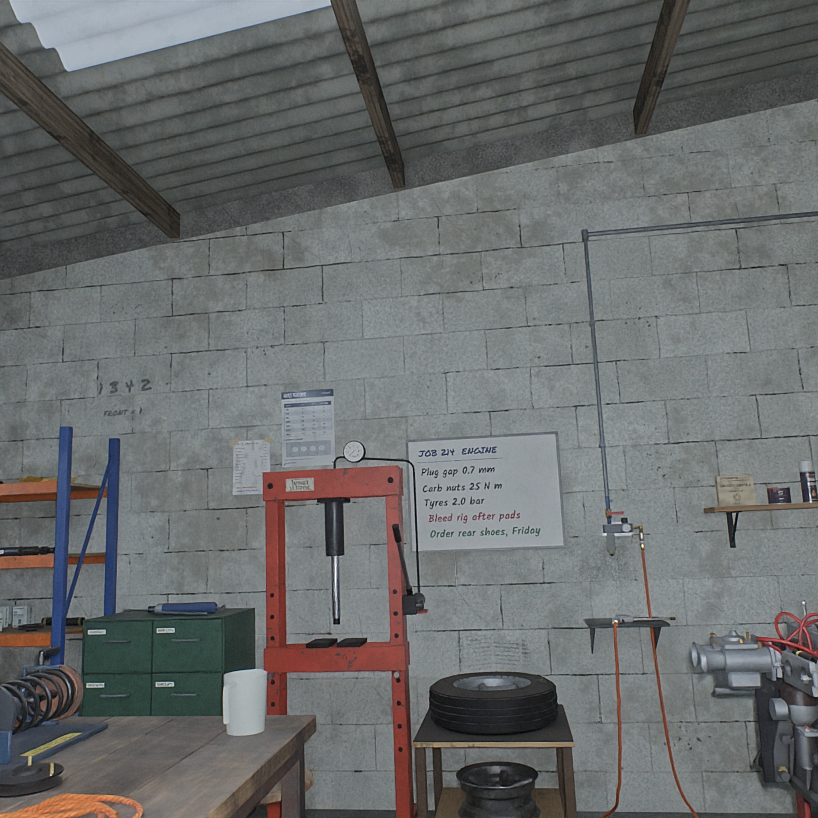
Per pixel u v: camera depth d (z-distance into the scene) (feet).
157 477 13.559
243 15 9.680
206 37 10.084
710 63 12.384
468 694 10.282
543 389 12.823
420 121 12.801
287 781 6.350
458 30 10.748
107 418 13.892
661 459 12.358
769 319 12.477
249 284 13.928
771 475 12.071
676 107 13.307
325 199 13.985
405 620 11.550
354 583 12.738
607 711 11.841
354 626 12.621
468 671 12.243
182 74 10.708
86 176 12.878
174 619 12.214
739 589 11.861
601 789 11.669
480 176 13.621
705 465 12.242
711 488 12.171
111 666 11.588
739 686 5.496
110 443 13.582
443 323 13.283
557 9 10.615
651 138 13.278
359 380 13.322
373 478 11.696
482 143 13.720
